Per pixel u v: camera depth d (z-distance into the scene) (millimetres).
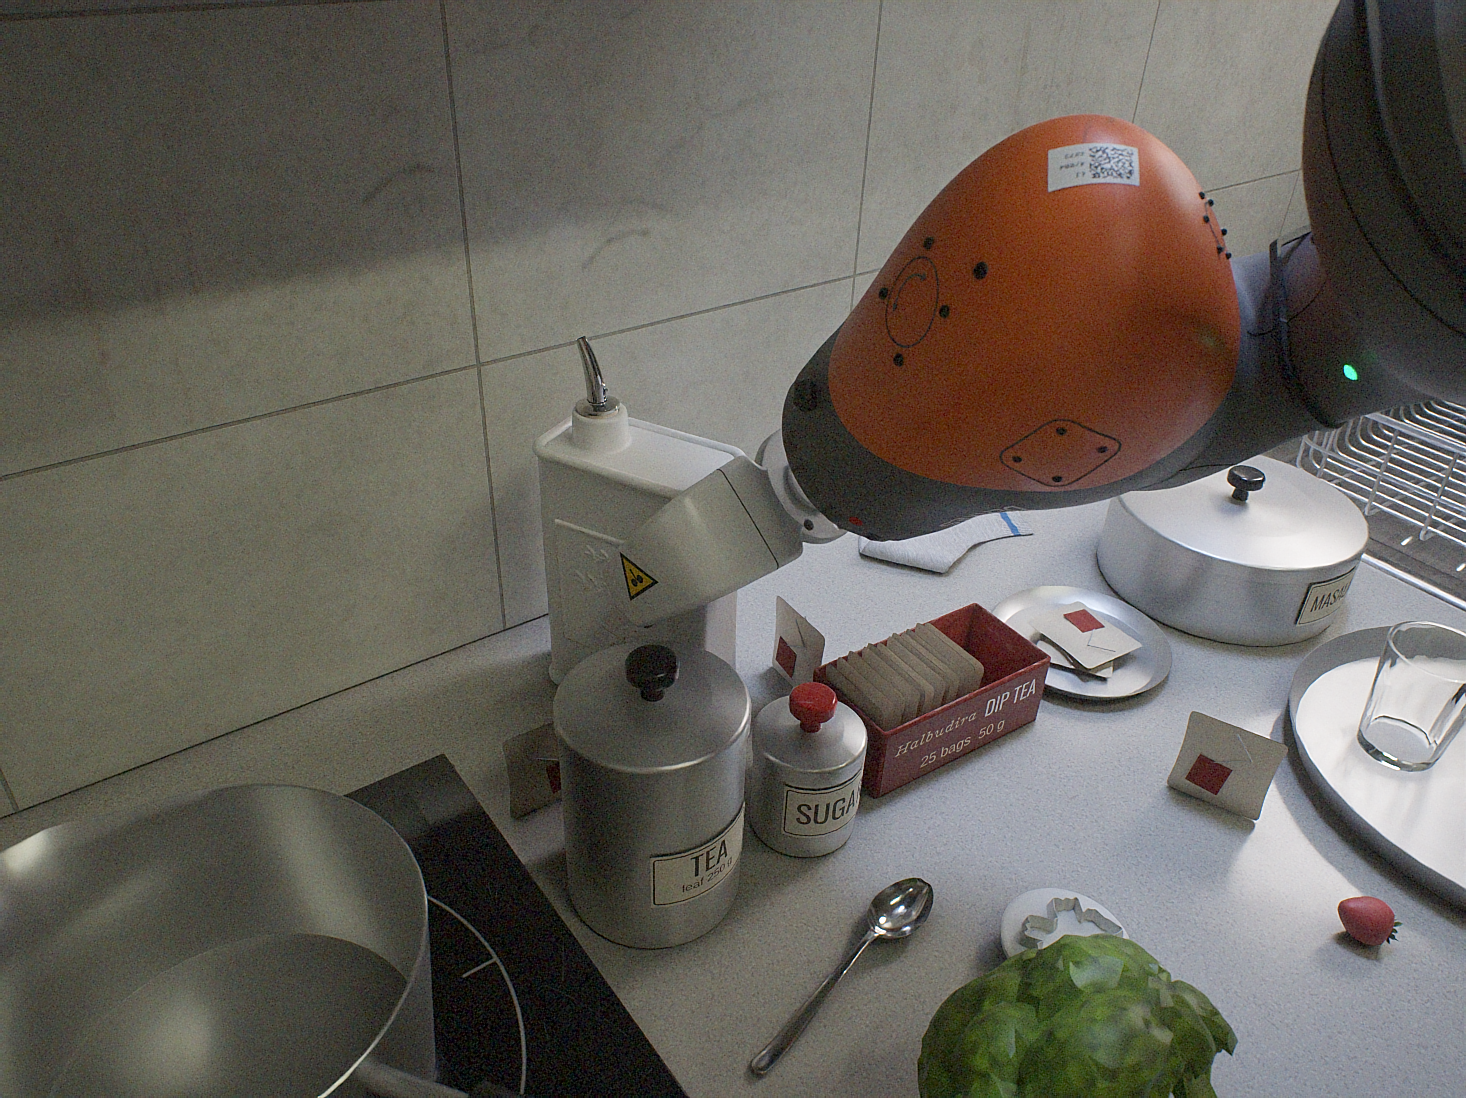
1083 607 791
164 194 519
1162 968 432
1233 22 939
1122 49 871
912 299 404
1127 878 606
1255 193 1086
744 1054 513
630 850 517
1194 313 358
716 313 751
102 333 530
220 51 505
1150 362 360
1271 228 1135
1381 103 260
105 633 601
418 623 723
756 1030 523
